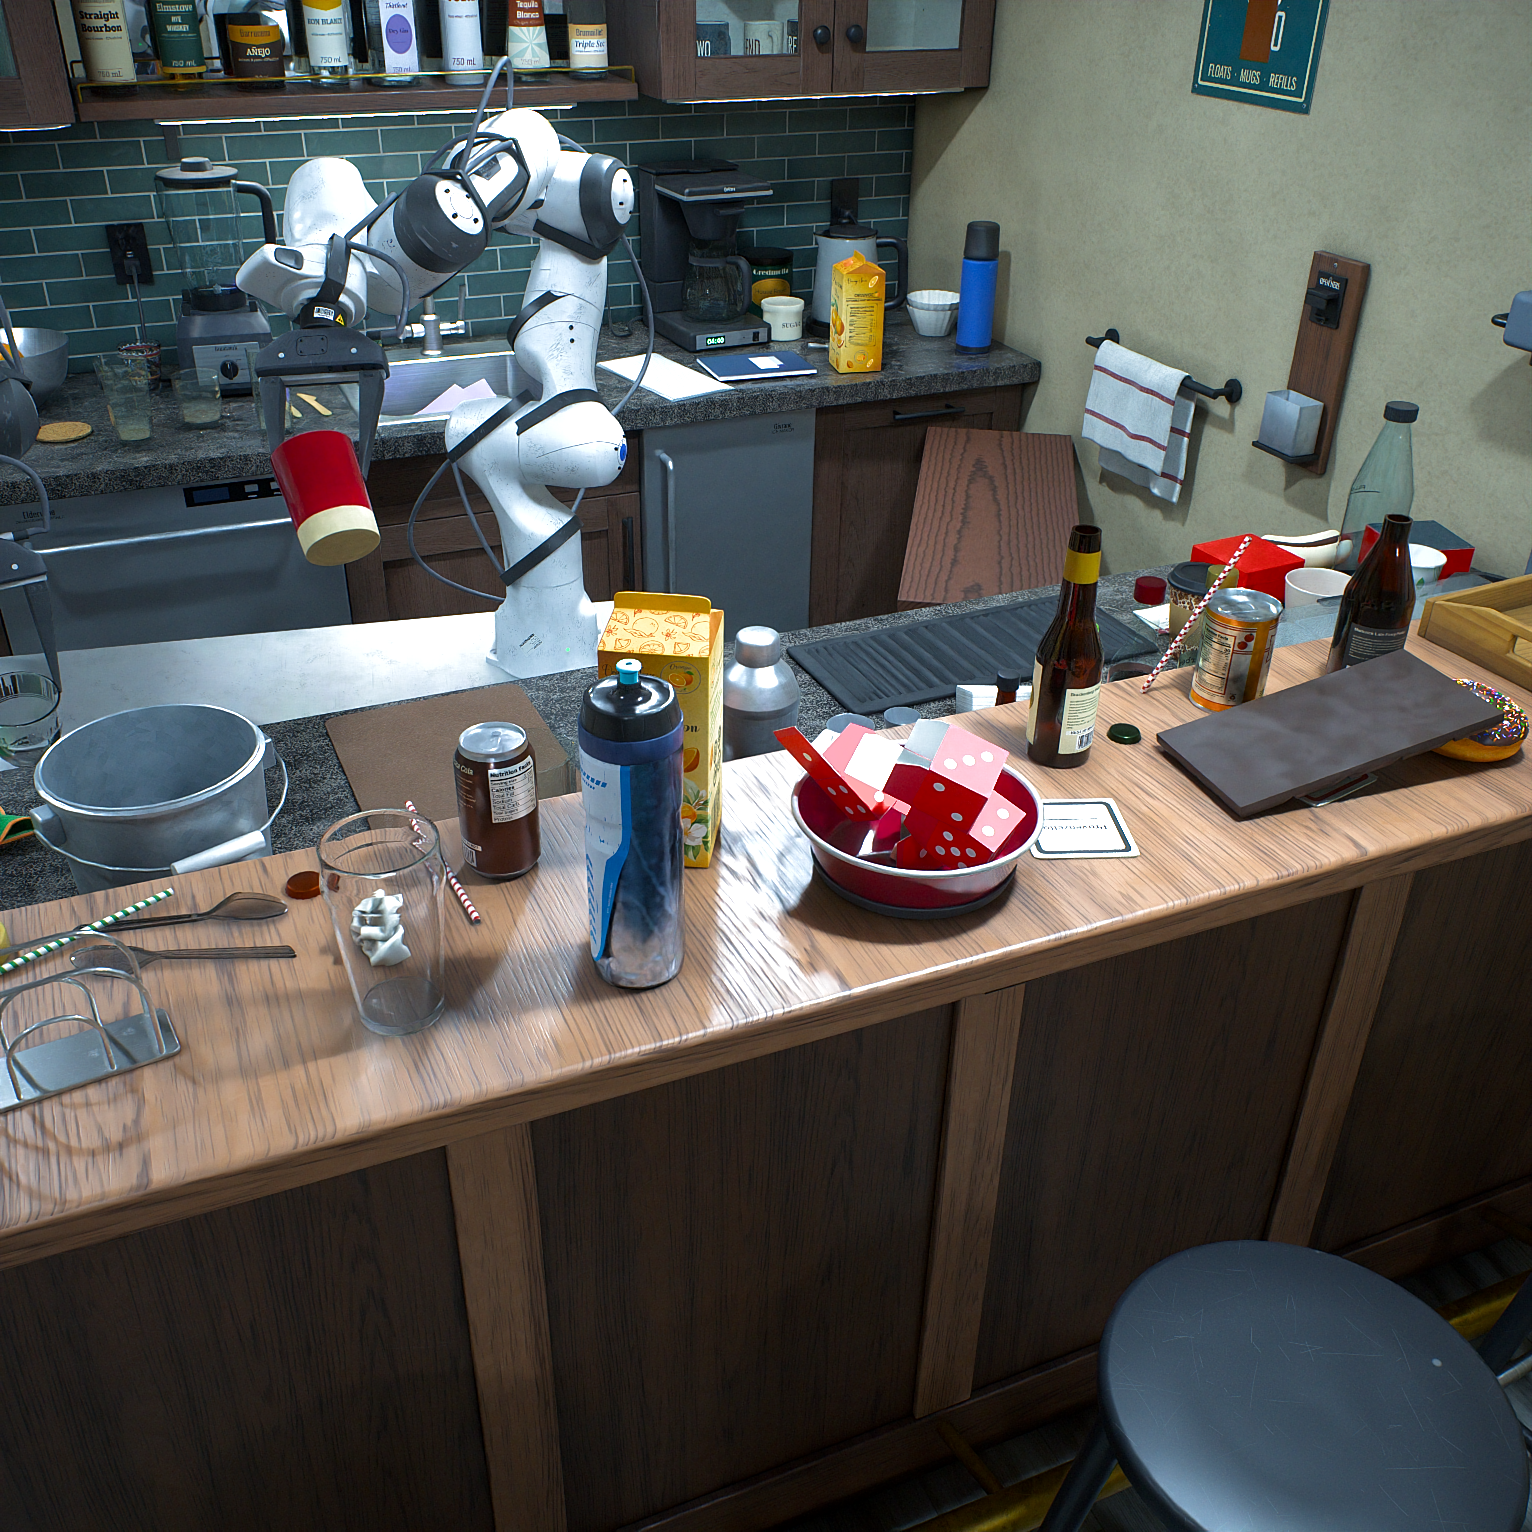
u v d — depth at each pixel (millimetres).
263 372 1549
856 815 1260
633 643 1162
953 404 3204
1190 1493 1107
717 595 3169
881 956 1155
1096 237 2925
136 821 1270
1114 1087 1726
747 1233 1589
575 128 3172
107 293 2968
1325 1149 1957
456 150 1787
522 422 1984
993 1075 1608
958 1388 1881
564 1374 1581
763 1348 1698
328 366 1547
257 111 2737
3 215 2834
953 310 3299
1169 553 2905
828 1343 1744
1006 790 1280
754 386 2993
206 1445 1421
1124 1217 1866
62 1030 1070
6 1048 1032
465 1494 1611
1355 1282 1277
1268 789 1332
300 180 1595
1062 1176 1770
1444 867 1778
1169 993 1682
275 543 2744
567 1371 1580
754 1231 1592
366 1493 1546
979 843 1155
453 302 3245
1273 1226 1999
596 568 3061
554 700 1838
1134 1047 1704
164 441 2661
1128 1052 1704
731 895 1222
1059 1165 1757
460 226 1593
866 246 3239
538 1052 1056
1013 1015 1573
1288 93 2393
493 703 1820
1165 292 2767
